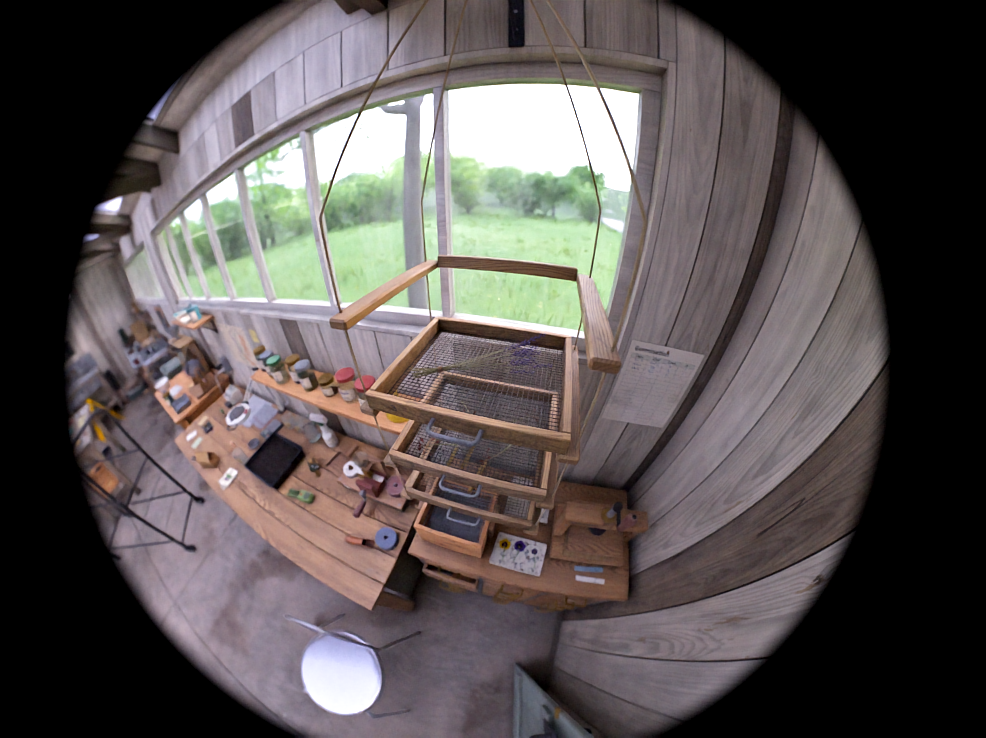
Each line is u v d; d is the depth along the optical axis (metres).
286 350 1.037
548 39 0.180
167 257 1.170
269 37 0.253
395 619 1.056
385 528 0.862
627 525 0.484
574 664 0.653
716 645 0.200
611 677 0.410
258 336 1.065
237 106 0.397
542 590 0.611
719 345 0.487
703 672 0.181
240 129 0.450
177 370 1.603
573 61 0.280
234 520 1.360
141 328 2.157
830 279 0.176
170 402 1.223
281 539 0.777
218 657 0.535
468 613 1.115
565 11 0.198
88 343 1.469
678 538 0.488
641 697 0.261
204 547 1.099
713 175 0.303
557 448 0.320
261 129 0.450
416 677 0.784
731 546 0.303
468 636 1.001
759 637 0.134
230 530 1.284
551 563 0.679
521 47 0.269
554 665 0.813
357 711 0.426
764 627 0.138
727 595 0.250
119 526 0.836
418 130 2.866
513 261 0.471
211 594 0.850
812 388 0.216
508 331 0.544
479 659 0.889
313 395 0.906
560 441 0.311
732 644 0.171
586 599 0.662
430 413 0.351
